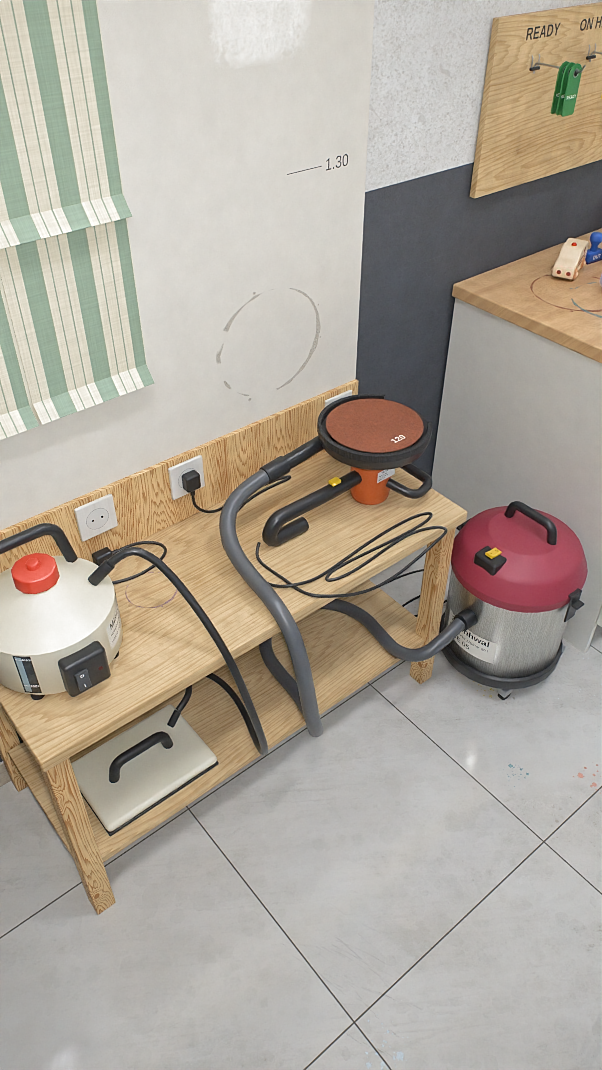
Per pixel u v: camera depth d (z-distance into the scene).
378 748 2.082
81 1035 1.575
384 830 1.908
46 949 1.697
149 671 1.493
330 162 1.598
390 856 1.859
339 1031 1.584
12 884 1.803
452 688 2.232
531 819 1.933
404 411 1.818
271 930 1.730
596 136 2.177
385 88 1.667
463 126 1.867
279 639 2.127
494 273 2.184
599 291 2.100
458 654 2.191
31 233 1.266
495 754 2.071
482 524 2.058
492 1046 1.566
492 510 2.117
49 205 1.280
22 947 1.700
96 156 1.288
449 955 1.694
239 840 1.887
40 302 1.353
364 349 2.041
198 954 1.692
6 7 1.104
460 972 1.669
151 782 1.766
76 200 1.304
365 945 1.708
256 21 1.348
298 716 1.939
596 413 1.955
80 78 1.213
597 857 1.861
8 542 1.398
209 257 1.528
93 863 1.636
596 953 1.699
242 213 1.525
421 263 2.015
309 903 1.775
